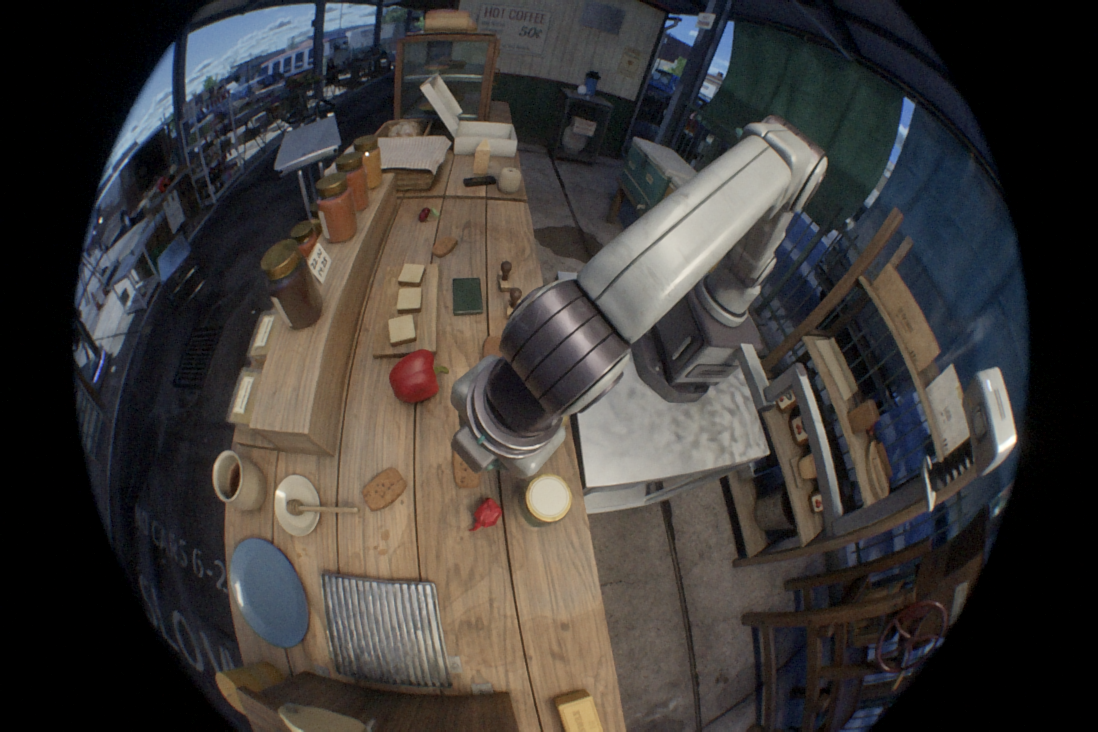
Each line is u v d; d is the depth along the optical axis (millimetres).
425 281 630
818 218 1655
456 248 733
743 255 359
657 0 5201
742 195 114
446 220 792
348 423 442
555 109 3139
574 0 1910
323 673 182
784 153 114
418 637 275
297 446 353
